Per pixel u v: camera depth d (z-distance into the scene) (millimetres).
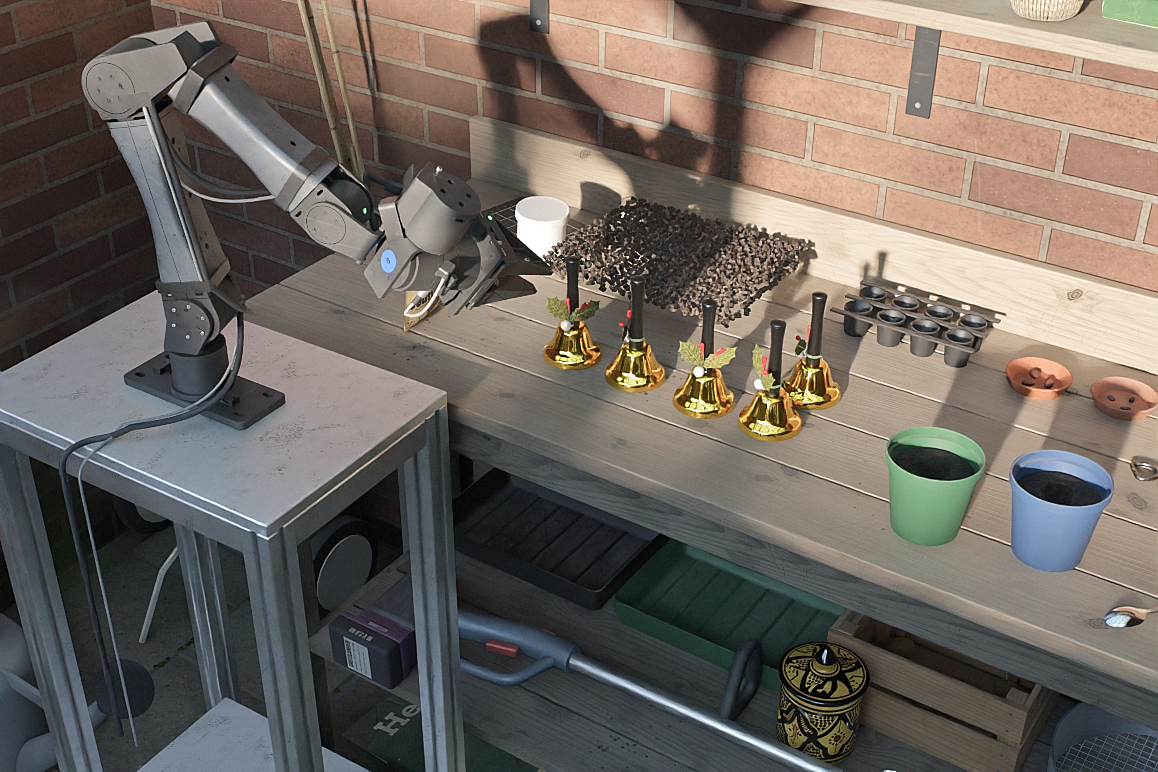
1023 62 1716
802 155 1941
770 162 1974
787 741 1945
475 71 2196
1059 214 1774
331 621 2201
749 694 2049
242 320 1621
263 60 2445
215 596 2107
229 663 2174
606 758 1966
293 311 1892
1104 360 1799
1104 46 1447
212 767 2011
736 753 1976
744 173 2005
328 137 2438
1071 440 1645
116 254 2648
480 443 1743
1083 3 1560
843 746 1929
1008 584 1426
